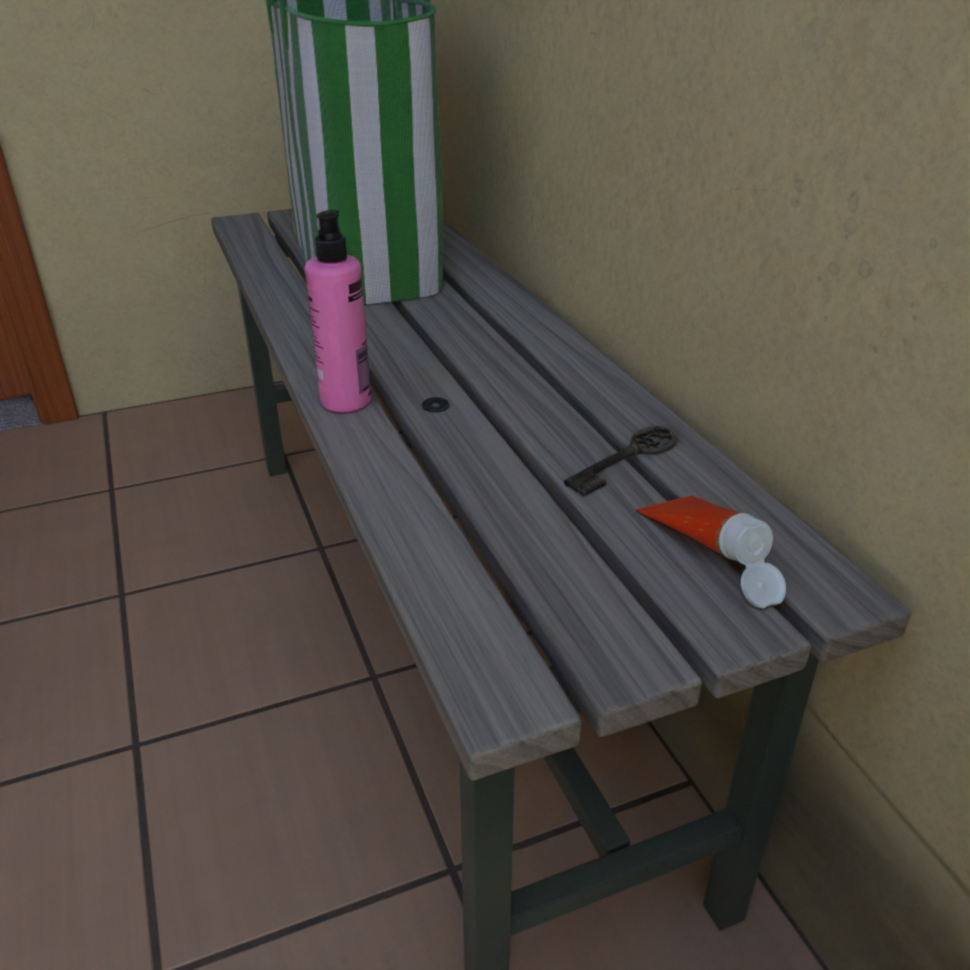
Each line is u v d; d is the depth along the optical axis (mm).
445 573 660
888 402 636
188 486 1554
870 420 656
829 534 724
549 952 870
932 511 619
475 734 533
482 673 575
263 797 1019
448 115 1330
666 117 815
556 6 961
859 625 613
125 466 1608
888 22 569
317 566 1370
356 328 820
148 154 1571
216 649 1219
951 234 558
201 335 1774
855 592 642
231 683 1167
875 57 584
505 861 673
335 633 1246
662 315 891
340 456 797
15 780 1040
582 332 1065
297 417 1759
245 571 1359
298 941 879
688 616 621
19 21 1404
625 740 1088
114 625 1259
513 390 903
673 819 996
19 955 868
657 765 1057
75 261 1616
